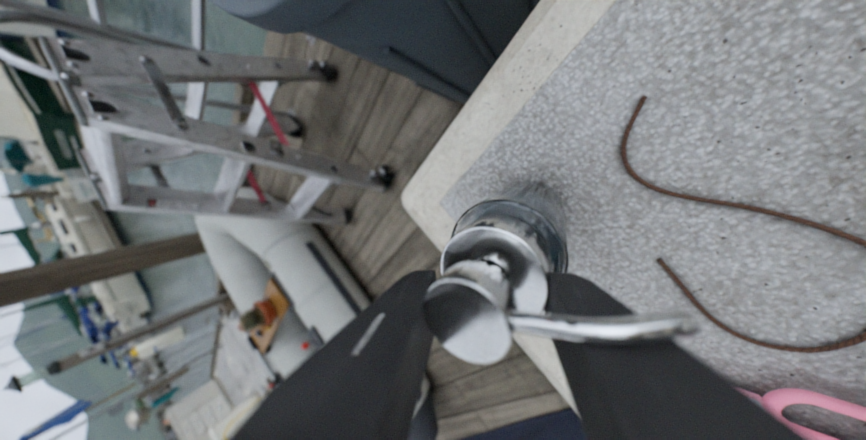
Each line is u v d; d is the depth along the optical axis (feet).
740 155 0.486
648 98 0.534
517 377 3.237
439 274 3.498
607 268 0.664
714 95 0.483
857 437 0.501
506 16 1.182
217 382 16.987
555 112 0.634
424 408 3.618
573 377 0.218
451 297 0.246
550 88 0.626
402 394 0.196
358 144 3.684
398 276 3.989
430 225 0.959
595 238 0.660
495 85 0.697
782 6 0.417
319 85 3.797
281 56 4.114
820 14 0.400
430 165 0.888
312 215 3.593
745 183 0.492
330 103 3.776
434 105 2.846
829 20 0.398
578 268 0.704
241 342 10.805
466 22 1.008
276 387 0.188
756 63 0.447
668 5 0.484
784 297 0.504
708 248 0.546
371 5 0.777
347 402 0.169
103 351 6.654
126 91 2.695
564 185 0.667
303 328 5.872
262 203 3.115
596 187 0.629
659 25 0.498
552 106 0.634
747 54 0.449
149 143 2.512
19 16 2.481
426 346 0.275
